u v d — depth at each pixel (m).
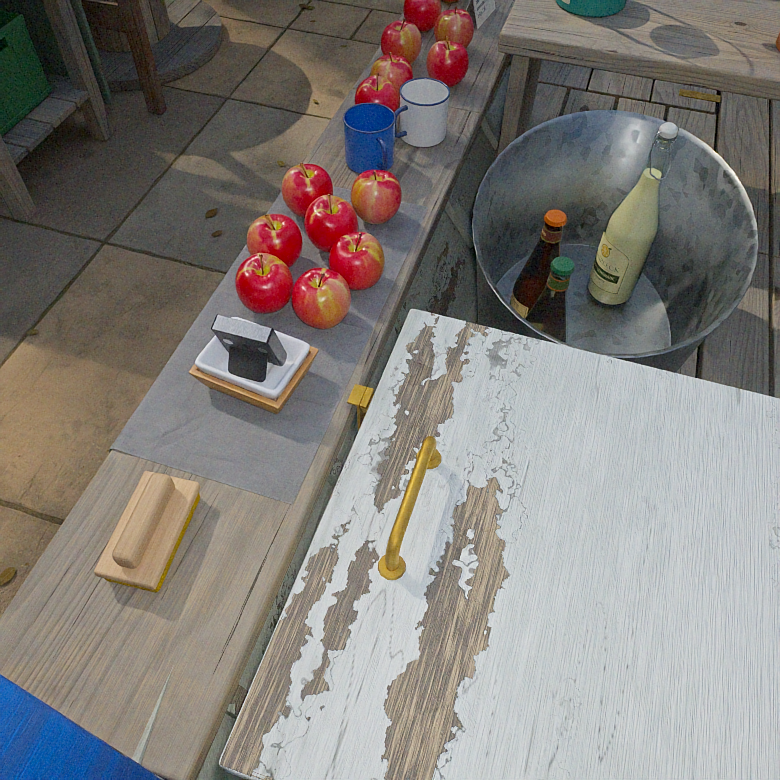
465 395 0.687
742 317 1.181
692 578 0.578
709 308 1.012
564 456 0.647
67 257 2.232
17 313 2.086
